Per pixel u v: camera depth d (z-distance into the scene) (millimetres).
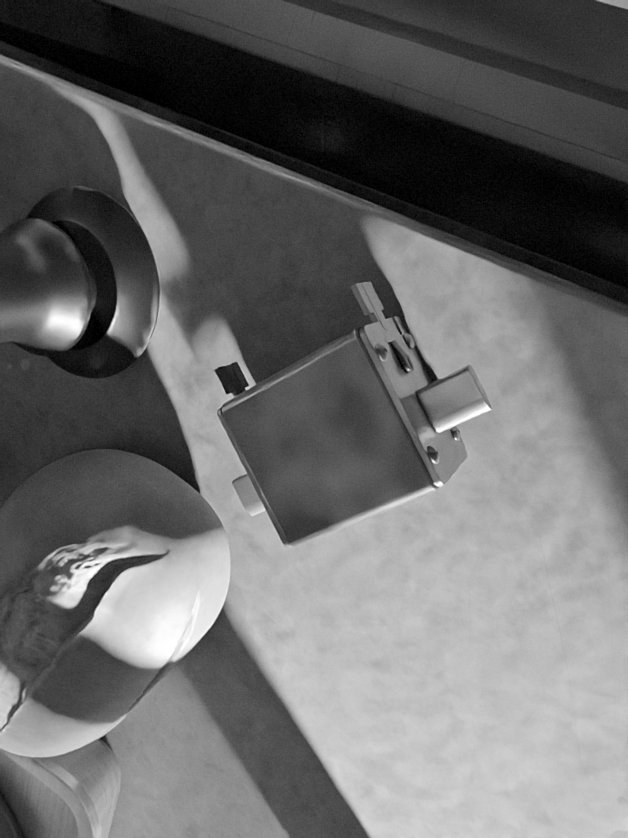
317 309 204
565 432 182
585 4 623
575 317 175
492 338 184
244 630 244
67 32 1153
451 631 210
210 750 265
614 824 201
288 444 185
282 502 190
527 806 212
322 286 202
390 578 214
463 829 224
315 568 225
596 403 177
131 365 239
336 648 229
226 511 235
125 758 287
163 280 225
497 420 189
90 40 1138
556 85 721
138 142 217
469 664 209
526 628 199
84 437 256
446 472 175
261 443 188
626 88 624
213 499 237
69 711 217
